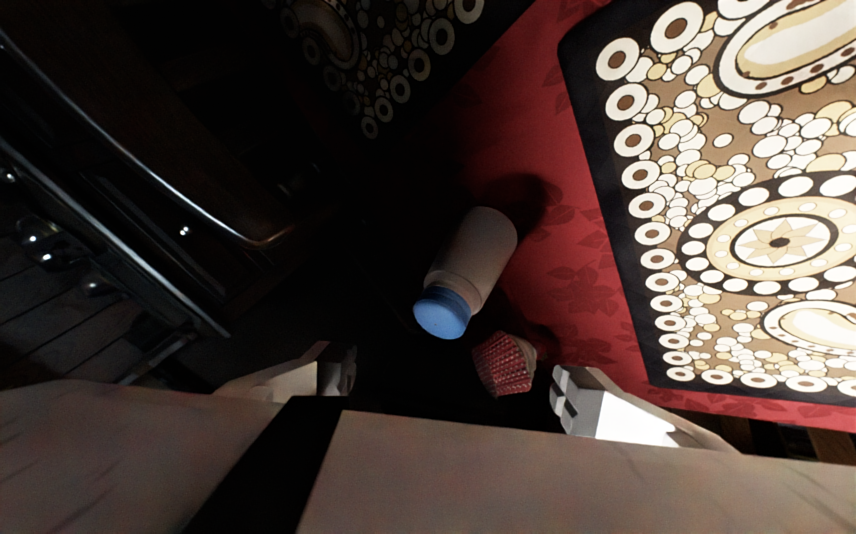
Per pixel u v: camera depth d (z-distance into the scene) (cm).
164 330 73.9
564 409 9.3
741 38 12.1
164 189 28.8
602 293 23.5
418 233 28.9
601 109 15.7
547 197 20.5
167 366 90.2
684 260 18.7
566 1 13.9
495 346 29.0
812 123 12.6
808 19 11.1
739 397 23.8
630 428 7.8
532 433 5.4
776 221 15.3
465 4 15.5
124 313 83.8
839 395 19.6
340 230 97.4
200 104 71.9
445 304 17.0
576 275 23.5
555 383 10.3
